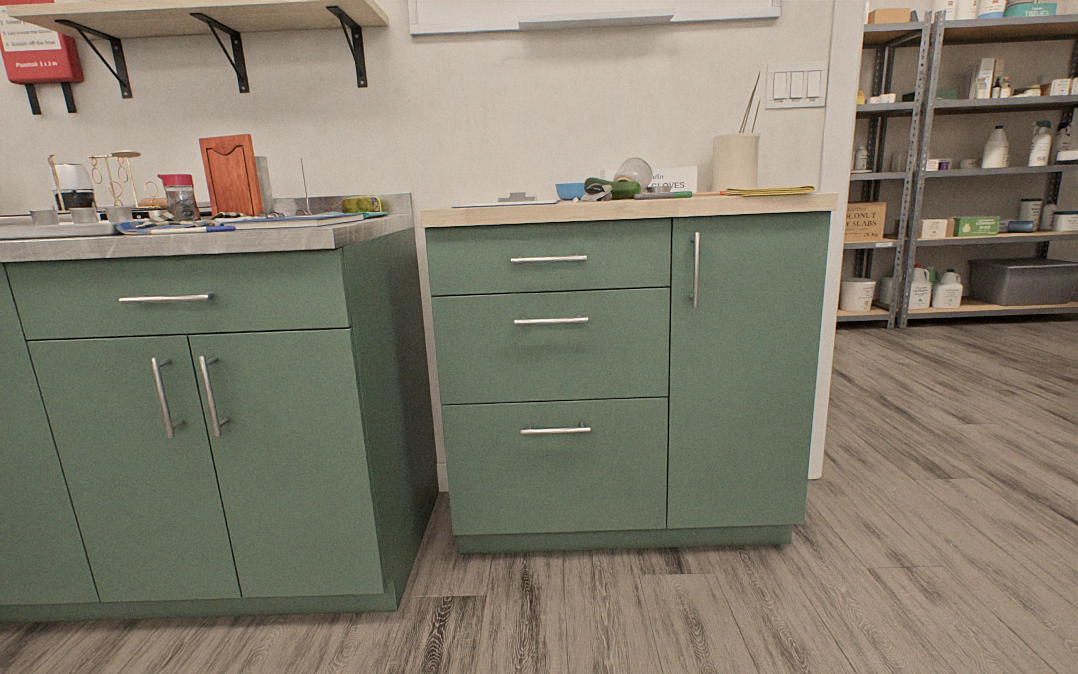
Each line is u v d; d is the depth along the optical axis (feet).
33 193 5.332
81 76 5.019
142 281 3.481
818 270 4.119
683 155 5.198
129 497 3.866
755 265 4.114
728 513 4.635
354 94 5.087
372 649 3.982
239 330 3.557
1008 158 11.908
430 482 5.649
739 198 3.927
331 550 3.960
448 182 5.276
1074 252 12.845
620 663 3.776
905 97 11.612
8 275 3.478
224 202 4.451
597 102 5.088
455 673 3.753
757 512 4.631
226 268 3.457
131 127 5.174
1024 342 10.434
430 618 4.251
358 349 3.689
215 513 3.892
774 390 4.359
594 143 5.178
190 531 3.930
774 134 5.146
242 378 3.638
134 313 3.534
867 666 3.671
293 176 5.273
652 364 4.313
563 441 4.482
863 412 7.636
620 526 4.674
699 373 4.328
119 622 4.347
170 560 3.992
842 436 6.954
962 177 12.446
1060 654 3.699
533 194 5.298
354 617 4.294
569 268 4.130
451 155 5.214
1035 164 11.237
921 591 4.311
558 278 4.149
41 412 3.710
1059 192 12.511
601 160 5.215
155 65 5.038
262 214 4.301
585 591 4.465
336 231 3.382
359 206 4.991
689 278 4.142
